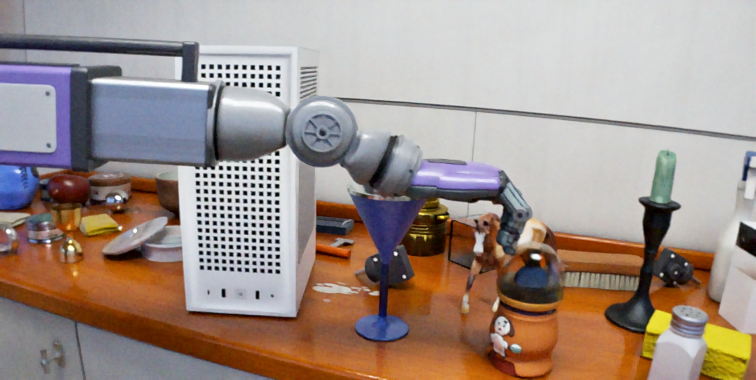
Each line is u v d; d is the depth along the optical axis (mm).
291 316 711
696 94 897
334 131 491
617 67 932
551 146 1011
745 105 872
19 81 432
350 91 1107
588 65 948
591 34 932
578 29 938
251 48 619
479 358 634
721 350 578
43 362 749
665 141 939
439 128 1073
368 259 833
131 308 710
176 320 686
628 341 681
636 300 730
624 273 843
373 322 699
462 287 842
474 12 990
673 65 898
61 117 446
